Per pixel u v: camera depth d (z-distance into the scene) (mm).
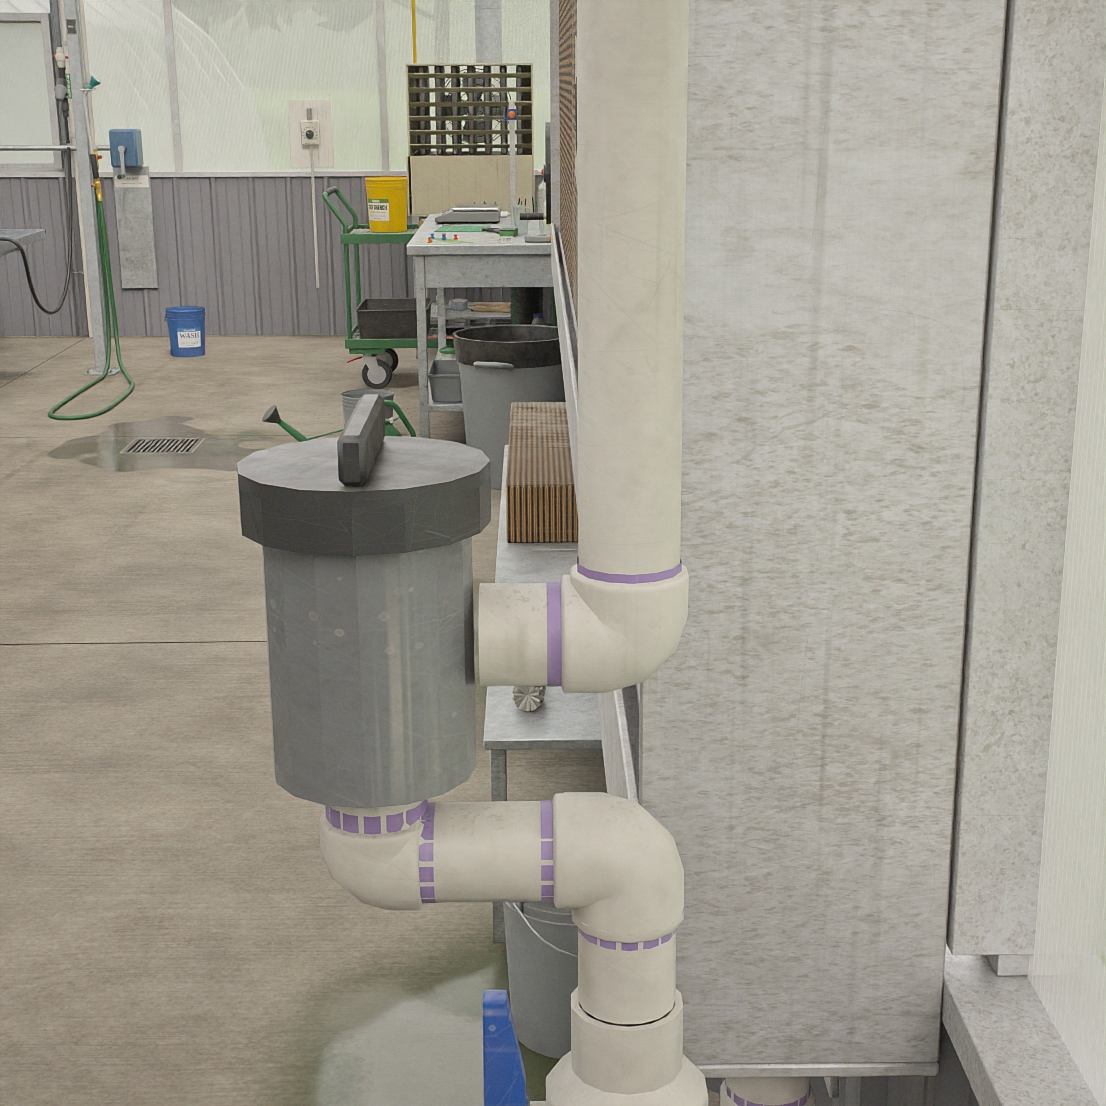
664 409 736
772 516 997
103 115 10253
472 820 797
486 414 6506
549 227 7019
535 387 6456
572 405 2781
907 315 966
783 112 934
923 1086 1249
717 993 1083
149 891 3365
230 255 10456
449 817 799
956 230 953
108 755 4040
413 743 752
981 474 988
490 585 779
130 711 4319
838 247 954
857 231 952
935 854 1058
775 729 1034
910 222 951
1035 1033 1024
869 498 995
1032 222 947
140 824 3666
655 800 1046
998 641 1015
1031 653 1017
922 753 1040
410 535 717
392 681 741
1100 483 936
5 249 8474
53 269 10470
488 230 7360
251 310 10553
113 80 10198
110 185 10335
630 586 750
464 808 805
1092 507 950
